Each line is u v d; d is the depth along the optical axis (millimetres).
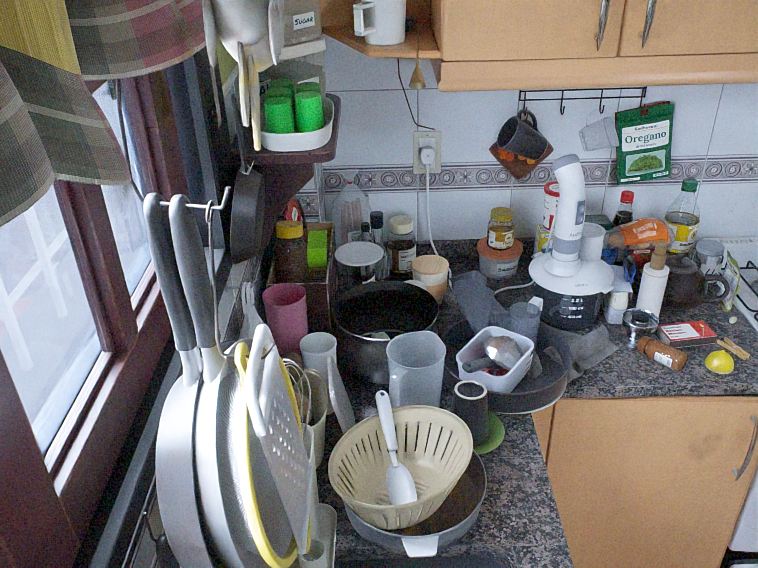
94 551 664
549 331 1520
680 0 1326
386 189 1850
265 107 1220
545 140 1720
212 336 602
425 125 1758
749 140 1787
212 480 575
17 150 252
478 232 1921
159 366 903
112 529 686
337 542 1152
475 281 1621
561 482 1642
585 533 1732
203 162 1088
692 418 1515
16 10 289
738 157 1810
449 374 1408
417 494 1207
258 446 755
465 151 1795
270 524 711
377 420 1268
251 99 410
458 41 1361
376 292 1594
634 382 1474
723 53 1396
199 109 1043
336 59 1669
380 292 1596
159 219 551
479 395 1283
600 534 1731
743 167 1825
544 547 1133
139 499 737
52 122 306
